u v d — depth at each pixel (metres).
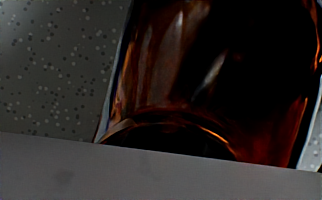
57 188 0.062
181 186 0.066
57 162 0.068
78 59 0.330
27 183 0.062
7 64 0.336
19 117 0.344
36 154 0.069
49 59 0.332
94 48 0.327
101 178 0.065
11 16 0.329
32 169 0.065
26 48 0.332
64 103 0.338
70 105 0.338
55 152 0.070
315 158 0.327
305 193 0.068
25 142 0.072
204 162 0.073
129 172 0.068
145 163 0.070
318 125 0.322
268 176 0.071
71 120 0.340
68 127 0.341
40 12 0.326
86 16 0.323
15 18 0.329
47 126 0.343
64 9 0.324
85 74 0.332
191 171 0.070
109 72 0.330
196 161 0.073
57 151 0.071
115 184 0.064
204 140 0.121
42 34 0.329
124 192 0.063
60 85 0.335
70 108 0.338
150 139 0.117
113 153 0.072
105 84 0.332
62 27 0.327
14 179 0.063
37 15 0.327
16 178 0.063
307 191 0.069
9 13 0.328
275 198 0.066
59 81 0.335
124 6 0.319
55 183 0.063
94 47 0.327
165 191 0.064
